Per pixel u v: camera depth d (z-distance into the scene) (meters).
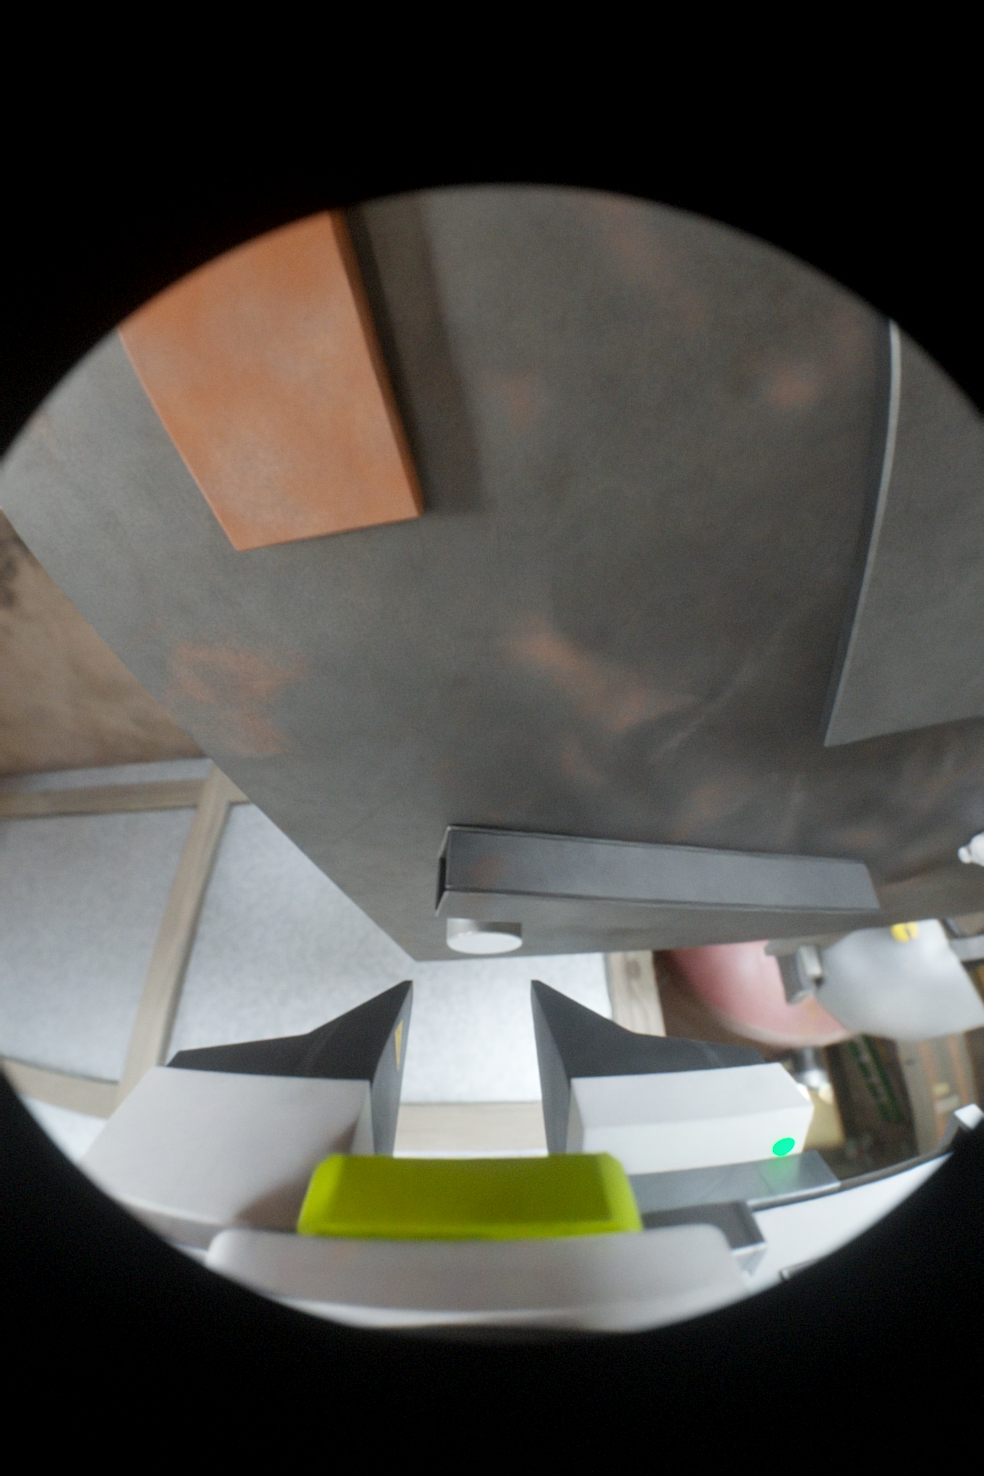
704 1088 0.079
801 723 0.130
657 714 0.126
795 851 0.199
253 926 1.218
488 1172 0.051
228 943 1.197
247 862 1.322
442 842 0.180
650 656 0.110
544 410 0.069
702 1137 0.072
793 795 0.162
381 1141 0.088
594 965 1.100
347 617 0.099
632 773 0.148
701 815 0.171
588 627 0.103
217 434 0.065
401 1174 0.050
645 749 0.138
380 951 1.159
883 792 0.162
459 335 0.060
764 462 0.075
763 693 0.120
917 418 0.062
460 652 0.107
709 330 0.060
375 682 0.114
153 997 1.092
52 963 1.191
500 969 1.113
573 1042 0.098
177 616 0.096
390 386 0.064
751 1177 0.070
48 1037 1.077
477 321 0.059
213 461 0.068
